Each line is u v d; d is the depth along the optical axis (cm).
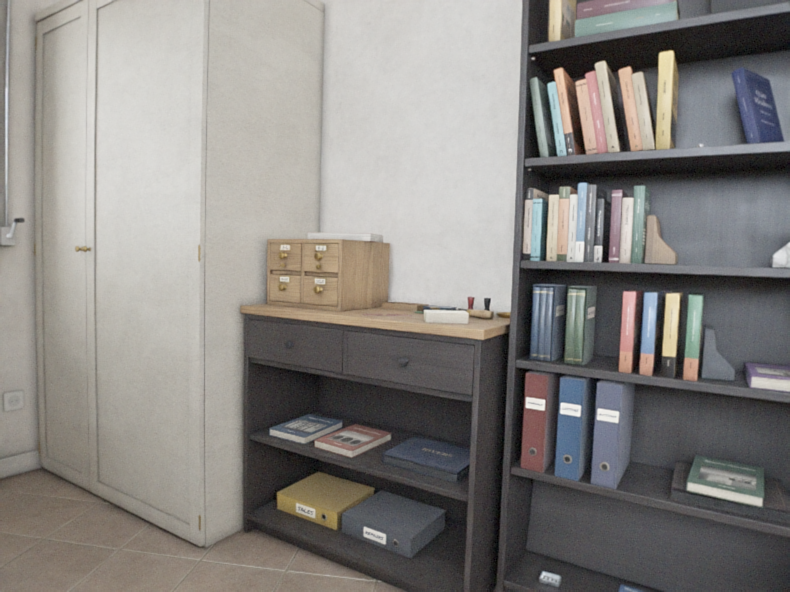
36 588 158.1
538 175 163.3
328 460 176.6
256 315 190.1
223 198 184.8
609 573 162.0
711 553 148.7
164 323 191.3
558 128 146.7
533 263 151.0
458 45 191.8
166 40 185.1
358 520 181.8
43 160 235.6
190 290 181.4
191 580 166.9
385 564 166.8
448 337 149.8
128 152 199.5
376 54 210.7
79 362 224.9
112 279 208.4
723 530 147.9
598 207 142.5
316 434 193.9
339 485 209.7
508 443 156.3
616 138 138.7
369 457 177.3
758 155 124.2
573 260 146.8
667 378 134.0
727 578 145.9
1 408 233.8
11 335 235.9
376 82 211.2
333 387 225.2
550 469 155.3
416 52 201.1
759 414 144.9
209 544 187.9
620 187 162.1
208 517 186.9
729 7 135.4
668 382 133.6
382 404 212.2
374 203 214.0
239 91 187.6
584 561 166.2
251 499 198.8
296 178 215.3
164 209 188.8
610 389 141.6
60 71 225.3
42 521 198.8
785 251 123.8
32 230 241.0
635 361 146.5
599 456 143.7
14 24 228.0
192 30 176.2
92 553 179.1
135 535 192.5
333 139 223.7
